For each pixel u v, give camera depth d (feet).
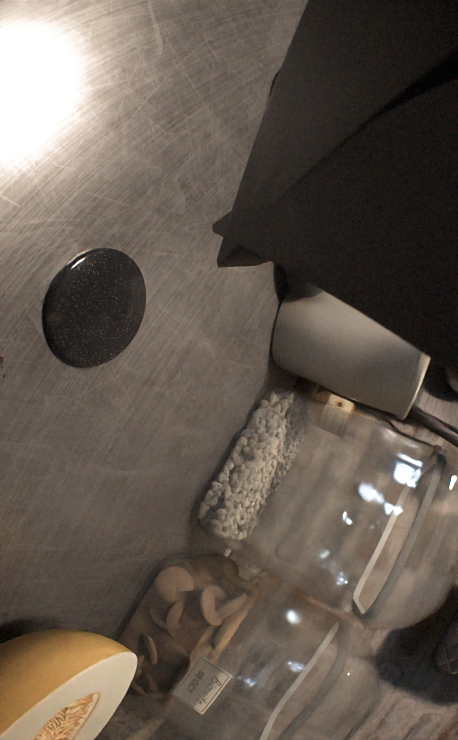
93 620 0.740
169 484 0.869
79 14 0.219
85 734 0.417
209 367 0.839
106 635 0.827
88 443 0.564
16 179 0.292
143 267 0.536
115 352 0.529
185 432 0.849
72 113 0.306
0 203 0.289
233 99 0.525
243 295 0.853
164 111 0.420
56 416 0.482
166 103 0.415
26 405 0.426
